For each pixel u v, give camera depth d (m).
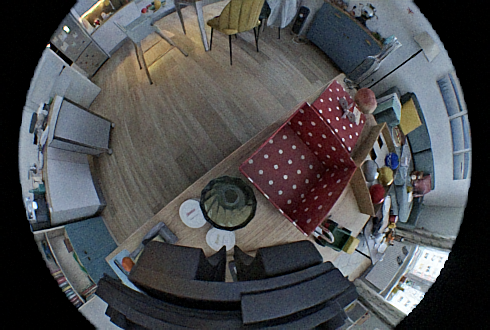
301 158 0.266
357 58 0.891
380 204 0.214
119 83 1.143
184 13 1.414
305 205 0.226
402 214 0.778
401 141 0.760
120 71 1.171
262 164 0.259
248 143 0.267
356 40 0.713
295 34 1.338
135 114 1.105
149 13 0.481
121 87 1.137
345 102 0.248
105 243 0.657
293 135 0.271
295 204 0.253
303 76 1.278
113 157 1.025
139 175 1.033
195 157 1.094
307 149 0.269
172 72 1.192
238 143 1.130
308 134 0.236
